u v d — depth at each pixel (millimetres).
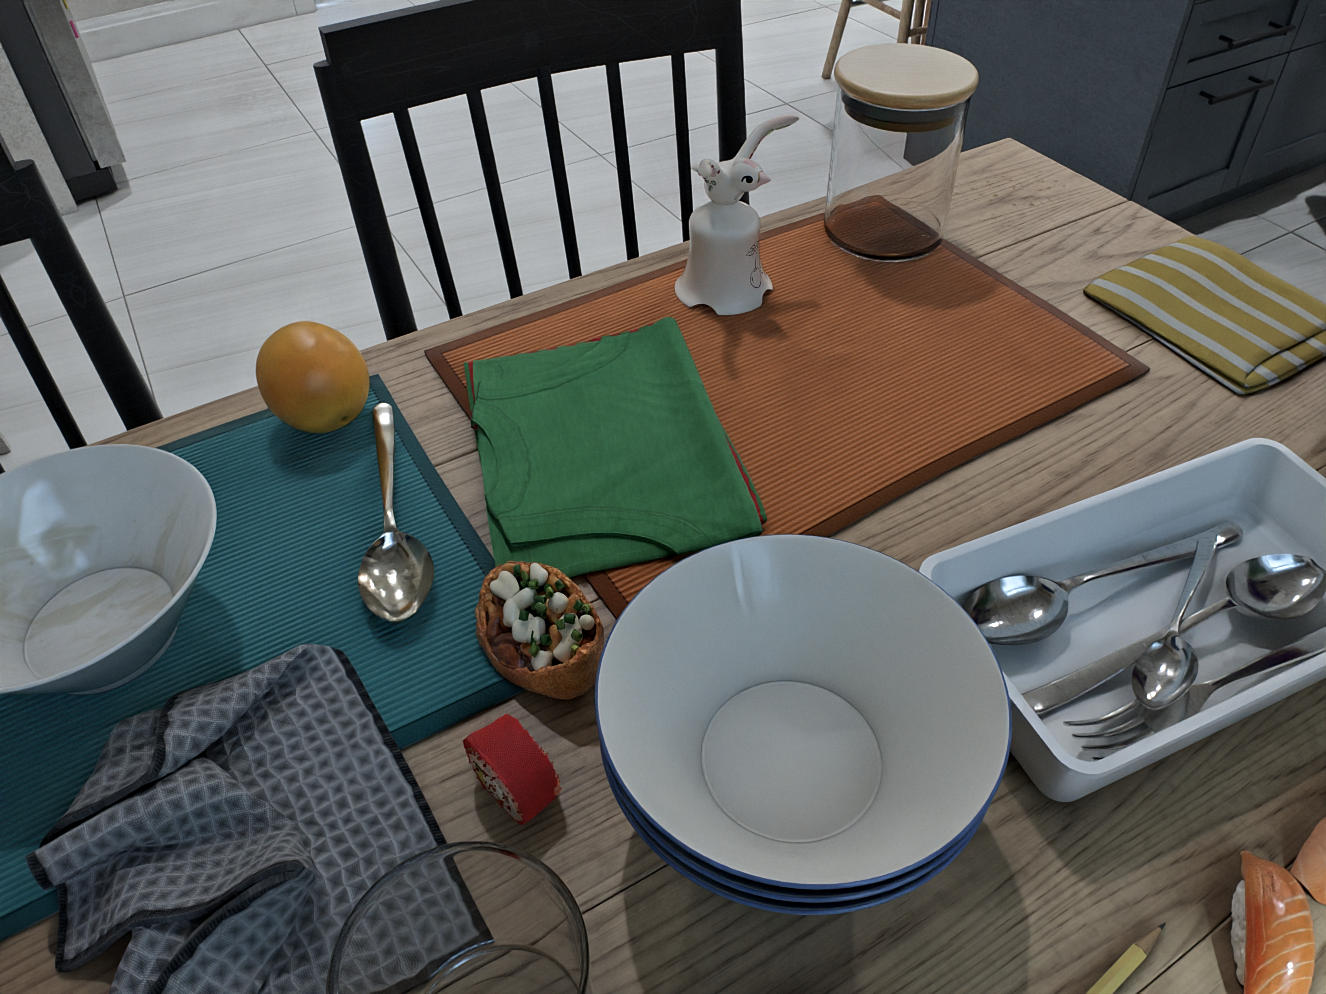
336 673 460
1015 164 834
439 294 2050
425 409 611
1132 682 439
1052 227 757
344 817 411
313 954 371
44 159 2254
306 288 2080
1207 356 626
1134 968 358
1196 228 2196
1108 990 352
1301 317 653
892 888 315
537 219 2267
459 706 451
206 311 2028
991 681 361
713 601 410
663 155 2492
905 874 318
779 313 673
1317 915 375
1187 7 1636
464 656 472
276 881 357
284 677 459
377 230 854
